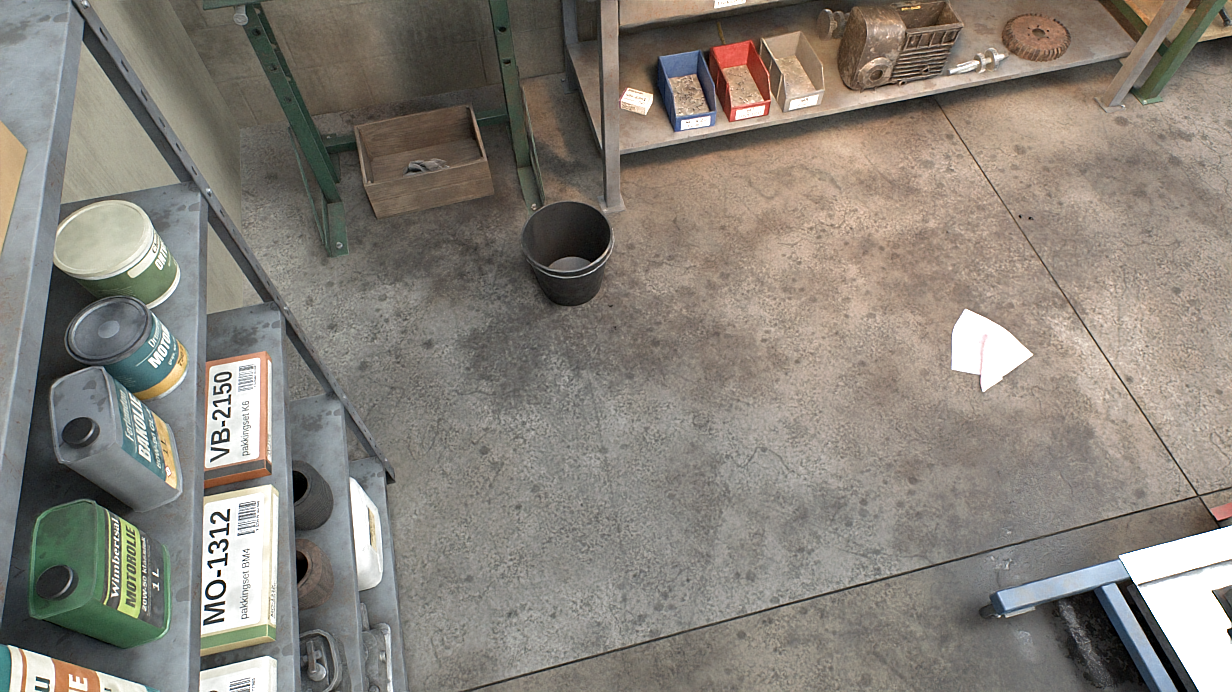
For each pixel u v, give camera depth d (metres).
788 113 2.780
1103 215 2.819
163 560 0.962
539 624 2.116
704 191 2.892
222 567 1.279
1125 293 2.648
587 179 2.926
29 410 0.729
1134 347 2.541
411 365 2.526
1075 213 2.825
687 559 2.202
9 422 0.699
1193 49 3.259
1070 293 2.650
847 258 2.731
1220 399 2.445
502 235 2.794
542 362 2.528
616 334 2.580
